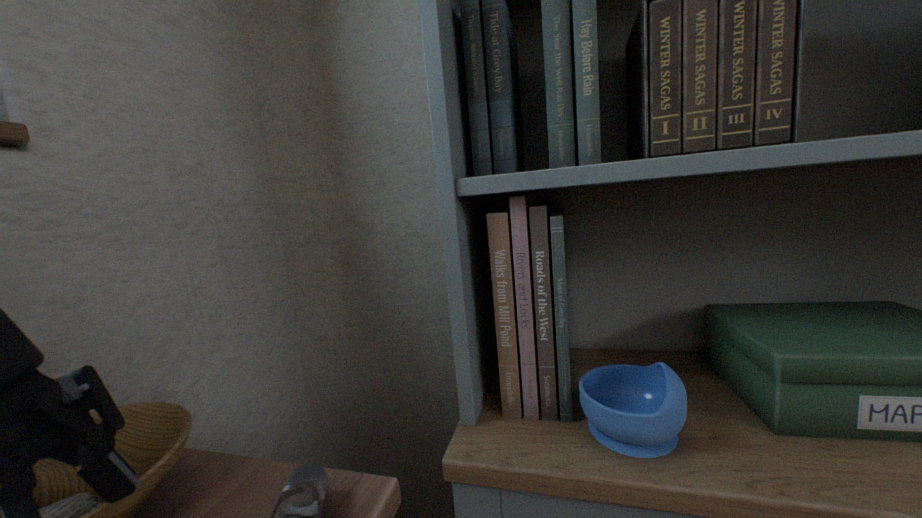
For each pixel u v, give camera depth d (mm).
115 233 539
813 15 512
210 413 668
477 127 462
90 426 266
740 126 403
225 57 732
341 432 906
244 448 733
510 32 493
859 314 483
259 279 788
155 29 606
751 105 397
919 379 371
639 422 382
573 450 418
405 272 782
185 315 632
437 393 812
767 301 588
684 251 607
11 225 438
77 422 259
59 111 484
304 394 905
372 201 774
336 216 804
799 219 557
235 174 742
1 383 213
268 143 818
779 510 332
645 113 427
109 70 541
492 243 456
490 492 418
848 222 542
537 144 640
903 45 493
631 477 372
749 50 389
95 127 521
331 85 753
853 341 411
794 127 390
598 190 627
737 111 402
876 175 524
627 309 648
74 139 498
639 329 648
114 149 542
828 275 560
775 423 412
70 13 500
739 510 341
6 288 431
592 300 661
